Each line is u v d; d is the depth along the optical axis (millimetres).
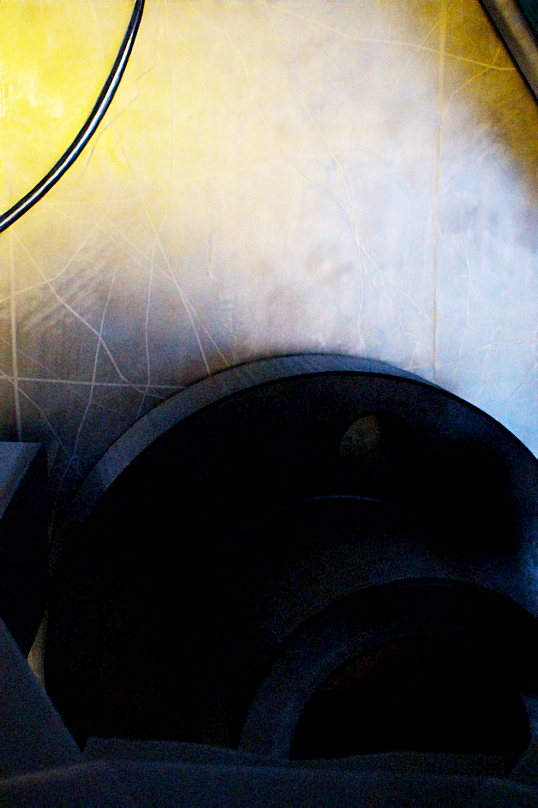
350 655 152
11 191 178
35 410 184
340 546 164
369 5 184
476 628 154
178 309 186
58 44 176
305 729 193
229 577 172
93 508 175
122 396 186
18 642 162
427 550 164
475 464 185
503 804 87
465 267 193
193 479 177
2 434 184
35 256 181
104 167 180
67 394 185
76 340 184
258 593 163
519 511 188
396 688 193
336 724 194
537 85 186
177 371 187
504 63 189
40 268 181
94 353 185
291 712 151
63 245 181
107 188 181
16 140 177
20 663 107
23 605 164
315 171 186
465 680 175
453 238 192
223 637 164
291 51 183
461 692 177
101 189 181
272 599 159
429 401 182
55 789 87
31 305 182
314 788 104
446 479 184
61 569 176
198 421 176
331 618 150
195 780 104
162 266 184
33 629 171
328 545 165
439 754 110
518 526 188
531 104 191
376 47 185
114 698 180
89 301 183
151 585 178
